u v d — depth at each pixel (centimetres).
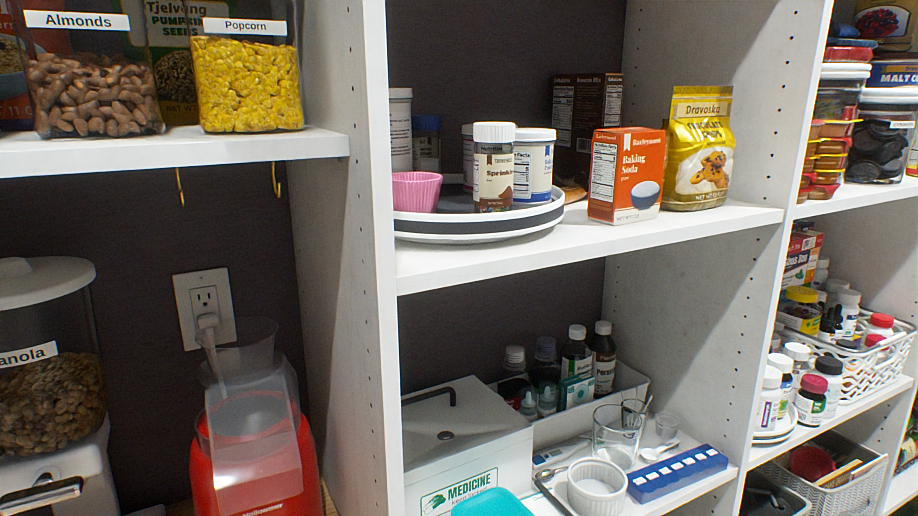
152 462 80.0
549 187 69.3
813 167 85.3
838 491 114.6
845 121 85.0
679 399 102.5
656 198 73.0
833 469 123.9
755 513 111.7
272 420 77.0
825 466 127.0
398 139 66.7
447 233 58.6
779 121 78.6
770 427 98.9
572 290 112.1
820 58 73.8
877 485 123.1
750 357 88.2
